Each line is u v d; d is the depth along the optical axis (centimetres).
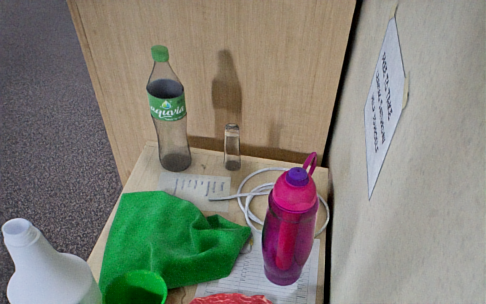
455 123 28.3
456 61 29.7
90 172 202.5
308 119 102.1
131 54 92.3
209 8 83.9
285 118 102.2
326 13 83.2
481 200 23.1
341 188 79.9
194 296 69.9
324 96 97.0
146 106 102.1
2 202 183.8
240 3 82.8
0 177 192.5
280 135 106.2
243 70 93.4
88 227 181.9
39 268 47.5
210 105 100.7
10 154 202.3
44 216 182.3
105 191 196.2
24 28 272.1
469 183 24.9
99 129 223.0
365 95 66.5
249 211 82.8
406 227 35.9
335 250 76.8
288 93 97.0
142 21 86.8
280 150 109.9
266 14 84.0
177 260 69.7
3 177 192.8
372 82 61.5
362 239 53.7
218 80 95.6
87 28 88.8
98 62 94.3
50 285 49.2
